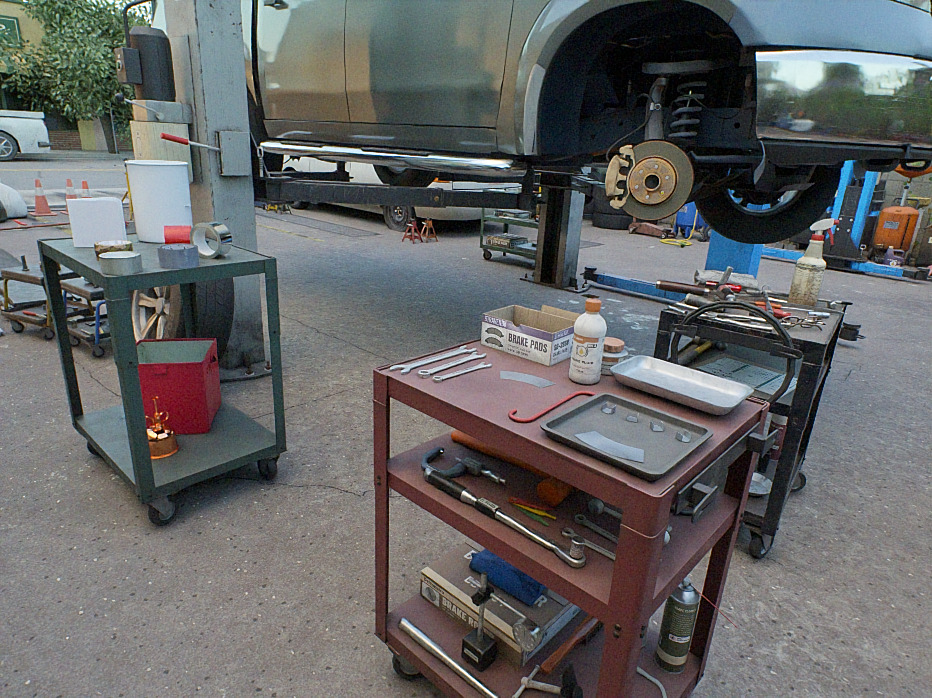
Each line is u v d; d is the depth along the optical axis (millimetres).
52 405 2716
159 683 1401
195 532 1924
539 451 929
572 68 2516
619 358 1217
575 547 968
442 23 2657
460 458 1294
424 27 2732
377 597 1360
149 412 2120
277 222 8322
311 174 3745
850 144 2107
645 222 9129
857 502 2293
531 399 1096
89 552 1810
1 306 4067
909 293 5990
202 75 2697
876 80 1835
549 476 1192
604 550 1016
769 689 1471
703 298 1936
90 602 1624
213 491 2144
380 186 3005
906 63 1849
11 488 2099
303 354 3495
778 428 2180
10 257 5461
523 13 2367
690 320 1805
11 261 5319
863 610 1746
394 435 2613
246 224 3034
